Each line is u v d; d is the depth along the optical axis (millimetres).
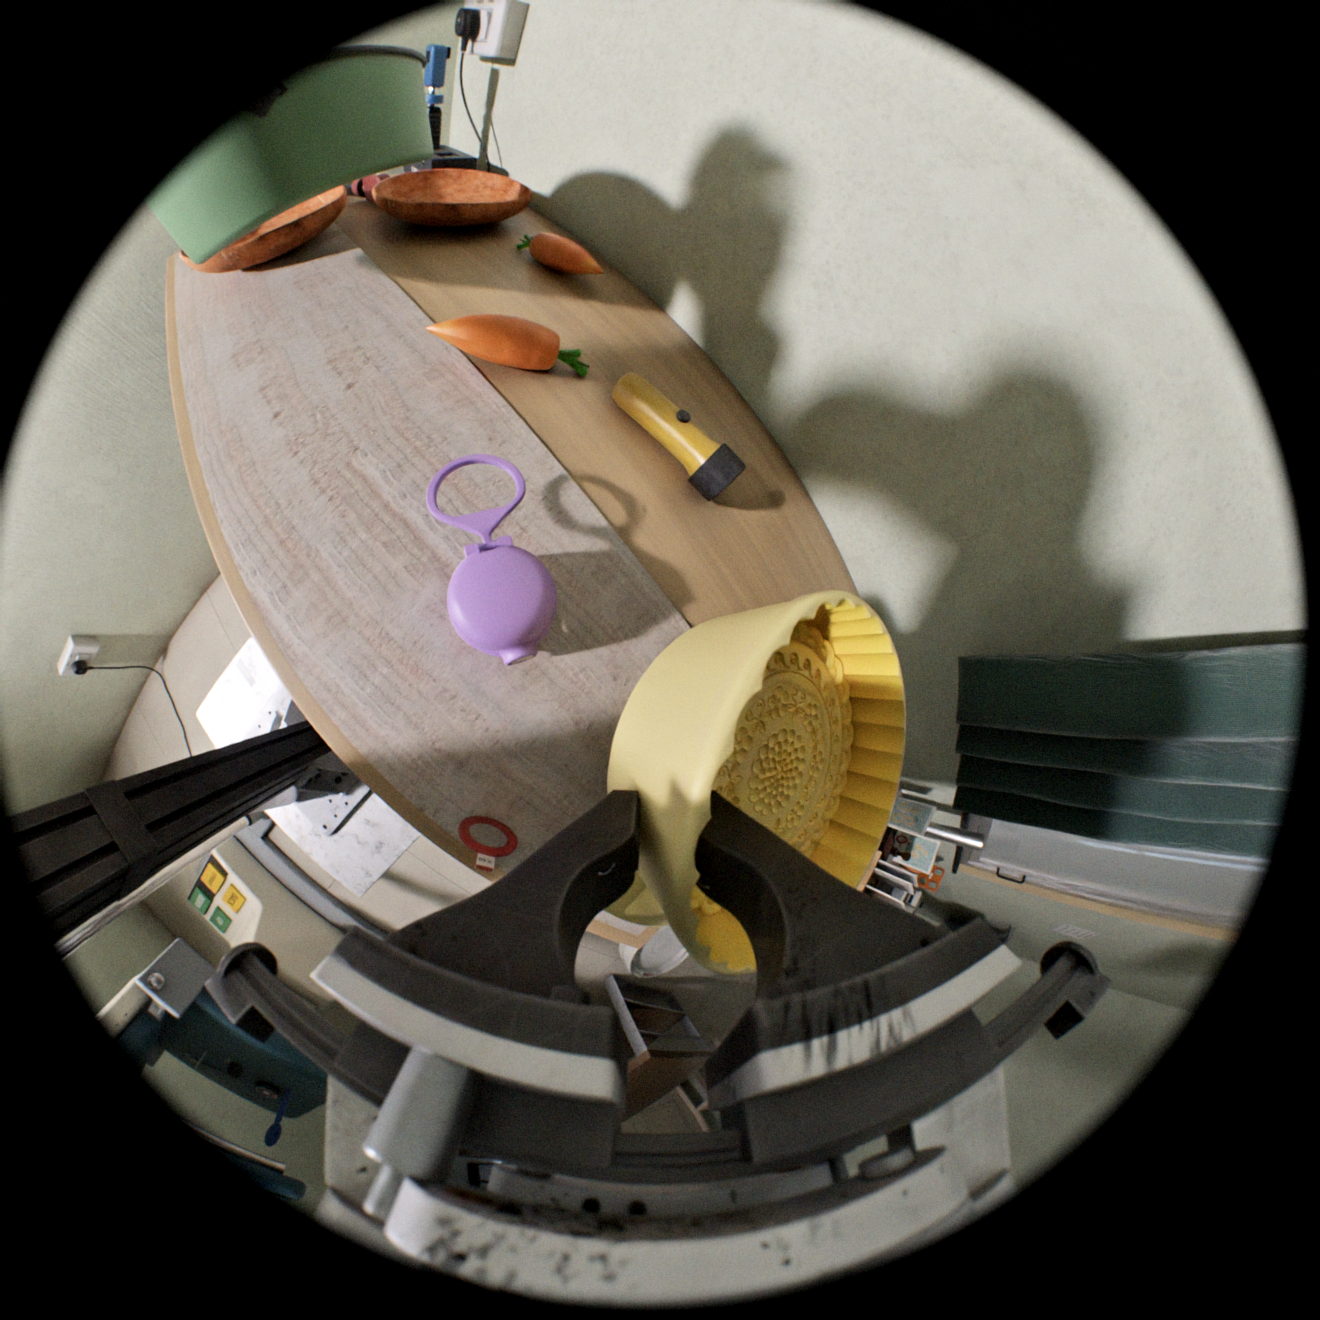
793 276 151
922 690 388
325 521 115
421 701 142
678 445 210
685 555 234
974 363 105
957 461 177
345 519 122
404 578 141
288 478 98
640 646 209
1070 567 123
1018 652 217
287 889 364
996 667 188
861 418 226
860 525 317
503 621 125
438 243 123
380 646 133
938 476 203
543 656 178
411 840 323
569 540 190
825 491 322
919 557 278
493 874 150
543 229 180
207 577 332
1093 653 118
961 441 161
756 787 115
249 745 139
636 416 206
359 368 114
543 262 175
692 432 202
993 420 124
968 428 148
